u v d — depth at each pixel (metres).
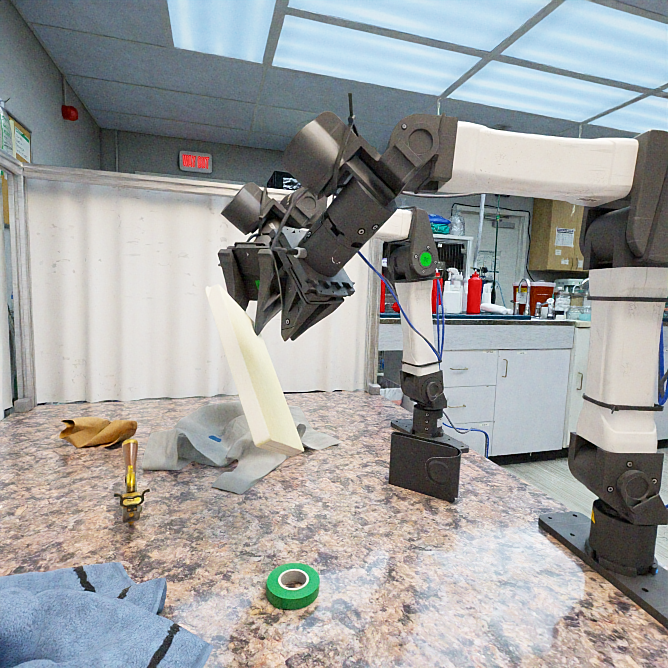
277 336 1.238
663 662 0.360
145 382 1.143
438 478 0.628
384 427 0.964
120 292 1.090
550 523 0.556
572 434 0.500
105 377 1.112
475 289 2.567
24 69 2.390
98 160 3.958
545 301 2.944
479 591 0.439
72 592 0.365
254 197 0.672
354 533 0.537
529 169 0.417
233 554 0.487
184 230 1.124
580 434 0.489
